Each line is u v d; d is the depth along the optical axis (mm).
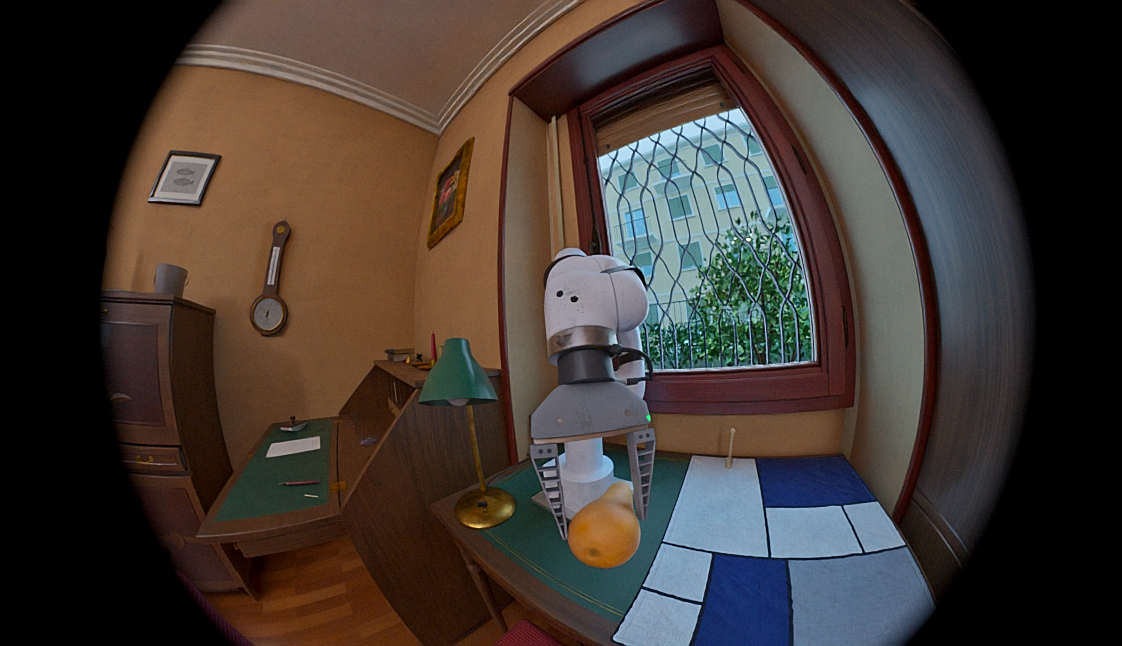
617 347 217
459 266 866
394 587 236
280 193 545
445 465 461
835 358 325
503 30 695
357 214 948
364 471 305
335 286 860
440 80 943
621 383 223
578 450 393
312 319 748
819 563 95
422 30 552
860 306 275
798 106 271
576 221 823
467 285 814
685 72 533
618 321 239
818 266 357
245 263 434
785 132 367
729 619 91
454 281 888
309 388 692
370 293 1031
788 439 415
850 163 196
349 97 717
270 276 544
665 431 647
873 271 217
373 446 569
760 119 398
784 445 419
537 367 743
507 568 225
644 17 379
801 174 355
